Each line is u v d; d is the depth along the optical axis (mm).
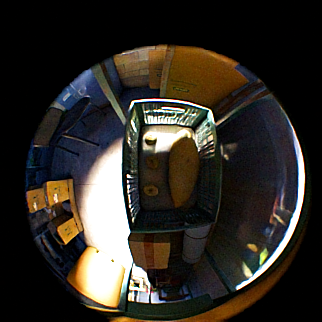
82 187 584
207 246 740
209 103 307
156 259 326
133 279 922
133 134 293
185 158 352
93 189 617
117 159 623
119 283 419
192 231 379
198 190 483
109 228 697
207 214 378
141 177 443
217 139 259
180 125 414
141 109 247
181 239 553
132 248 296
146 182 451
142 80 308
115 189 658
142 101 193
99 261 520
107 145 581
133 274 877
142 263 320
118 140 593
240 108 138
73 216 487
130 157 301
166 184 469
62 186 335
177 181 373
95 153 567
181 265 500
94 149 556
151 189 416
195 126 409
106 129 541
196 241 375
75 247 609
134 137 333
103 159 596
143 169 439
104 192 643
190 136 352
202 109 239
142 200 462
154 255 318
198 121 349
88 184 603
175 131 429
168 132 424
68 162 471
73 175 530
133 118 259
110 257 743
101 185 629
